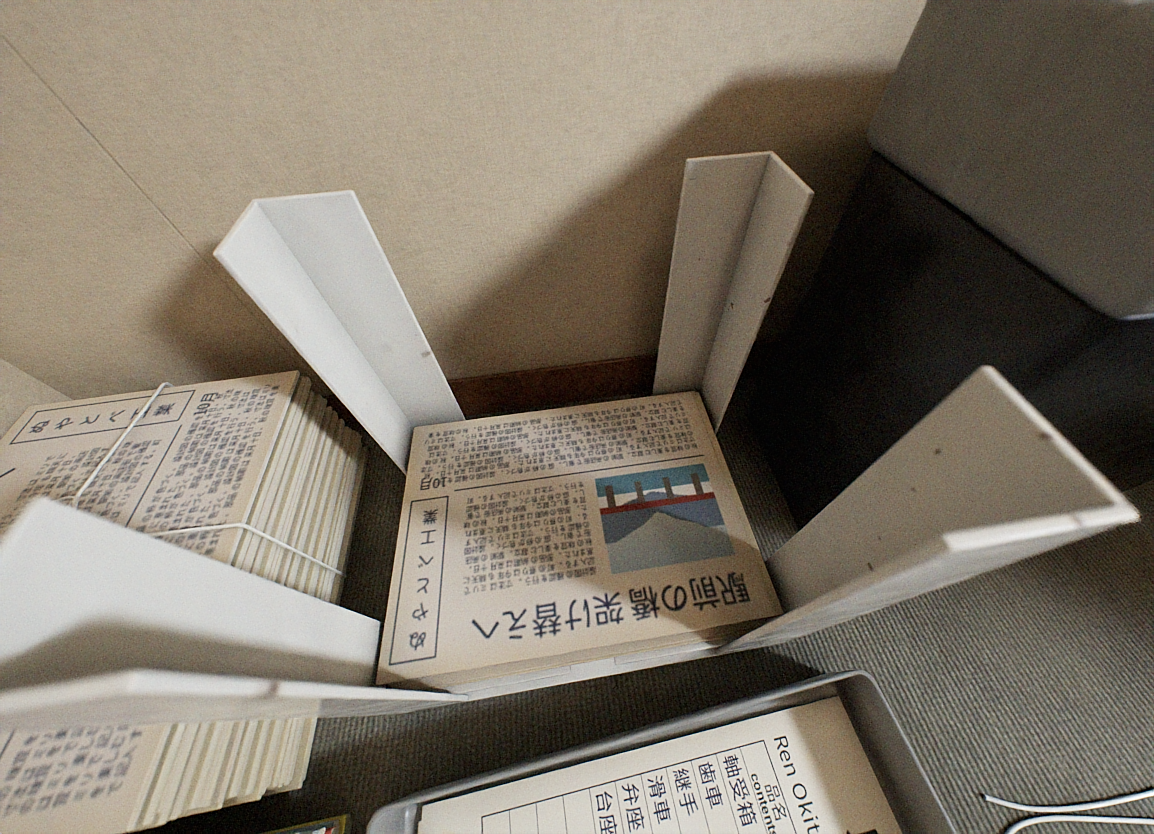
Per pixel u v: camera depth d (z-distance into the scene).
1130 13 0.132
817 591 0.256
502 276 0.340
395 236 0.299
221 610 0.169
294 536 0.311
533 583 0.302
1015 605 0.341
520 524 0.330
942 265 0.209
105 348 0.337
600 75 0.241
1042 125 0.157
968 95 0.182
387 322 0.300
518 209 0.297
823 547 0.244
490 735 0.298
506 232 0.310
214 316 0.329
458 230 0.303
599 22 0.223
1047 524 0.106
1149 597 0.343
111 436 0.306
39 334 0.319
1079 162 0.148
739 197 0.264
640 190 0.300
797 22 0.236
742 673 0.317
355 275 0.267
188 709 0.123
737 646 0.272
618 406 0.400
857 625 0.335
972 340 0.199
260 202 0.224
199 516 0.265
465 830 0.263
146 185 0.251
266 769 0.254
